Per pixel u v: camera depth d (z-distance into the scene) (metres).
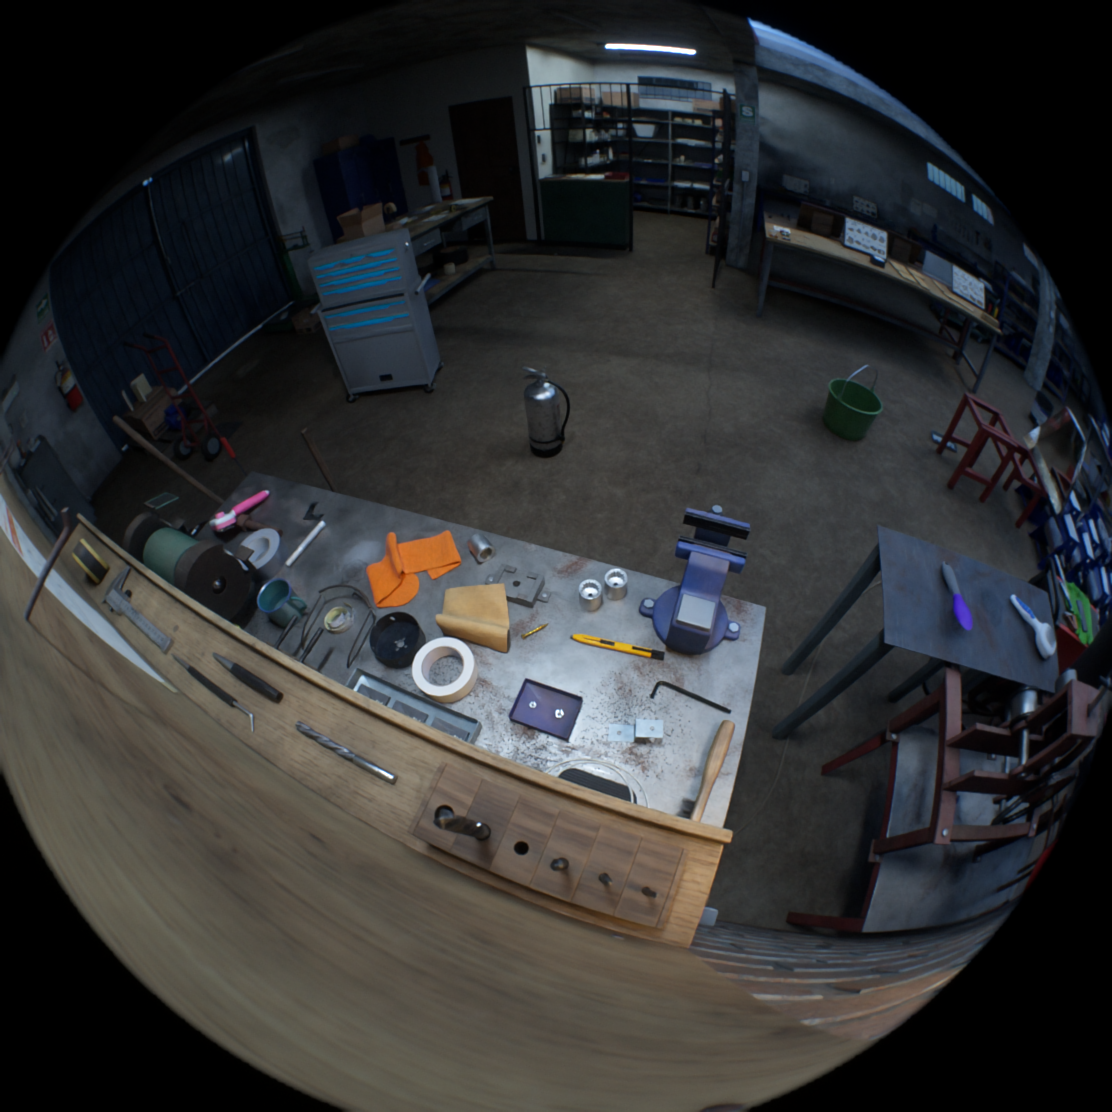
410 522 1.083
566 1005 0.093
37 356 1.694
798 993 0.214
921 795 0.870
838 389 2.506
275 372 3.562
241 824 0.131
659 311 3.567
